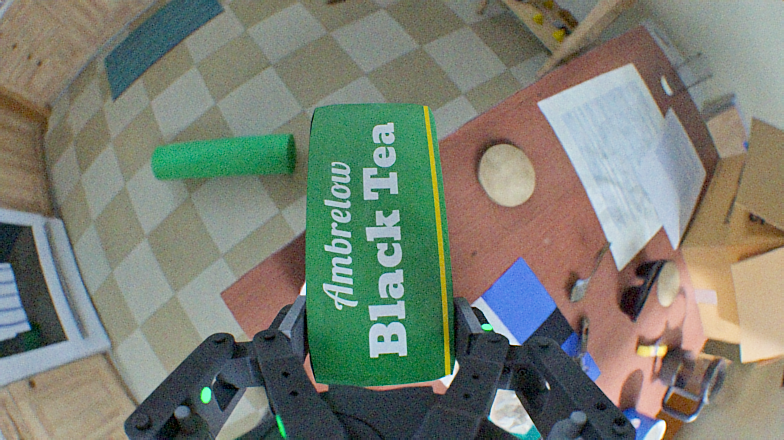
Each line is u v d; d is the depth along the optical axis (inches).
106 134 43.96
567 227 17.37
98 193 43.11
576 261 17.26
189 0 46.86
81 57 39.93
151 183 44.20
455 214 16.93
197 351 3.47
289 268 16.16
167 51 45.76
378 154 5.71
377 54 48.31
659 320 17.54
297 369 3.14
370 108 5.98
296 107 46.74
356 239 5.31
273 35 47.46
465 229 16.91
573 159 17.71
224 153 39.59
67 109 43.29
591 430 2.23
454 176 17.08
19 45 20.21
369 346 4.90
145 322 42.40
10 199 26.07
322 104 47.04
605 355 17.00
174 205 44.30
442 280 5.24
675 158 18.68
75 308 33.85
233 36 47.01
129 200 43.65
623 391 16.94
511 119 17.61
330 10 48.52
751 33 12.42
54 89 38.79
